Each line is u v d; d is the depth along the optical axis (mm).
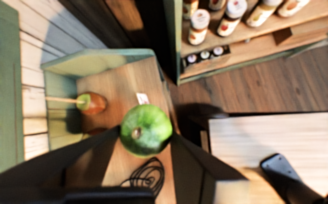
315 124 291
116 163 356
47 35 361
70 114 361
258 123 310
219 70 1034
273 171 284
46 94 310
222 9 527
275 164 285
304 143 289
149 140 90
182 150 82
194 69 810
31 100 281
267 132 304
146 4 527
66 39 430
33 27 326
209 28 526
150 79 371
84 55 301
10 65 255
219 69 1035
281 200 283
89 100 317
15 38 276
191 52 527
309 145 287
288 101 999
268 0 381
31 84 289
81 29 528
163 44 849
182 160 79
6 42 258
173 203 319
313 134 289
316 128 289
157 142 92
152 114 97
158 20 629
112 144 93
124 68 389
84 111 317
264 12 414
